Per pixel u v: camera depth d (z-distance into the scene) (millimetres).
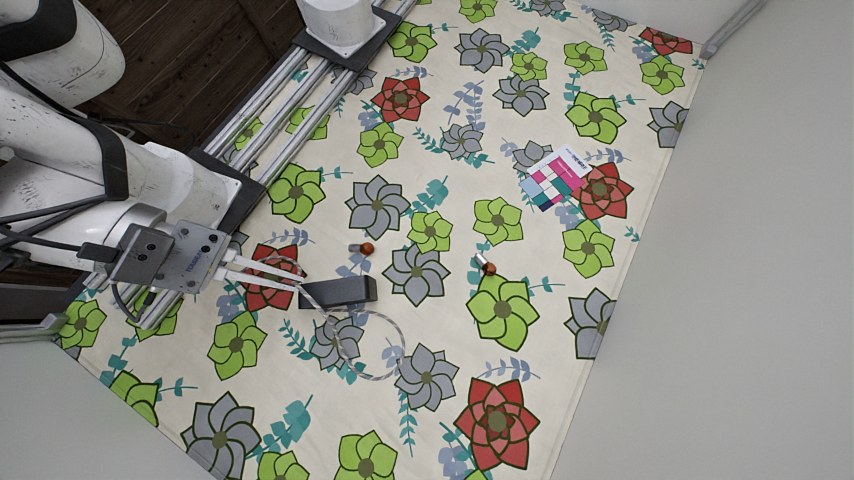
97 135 226
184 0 797
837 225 213
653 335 324
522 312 424
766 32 421
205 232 280
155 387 409
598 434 325
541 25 594
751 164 319
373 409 392
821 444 165
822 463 161
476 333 417
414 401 393
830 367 178
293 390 402
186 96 918
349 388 400
